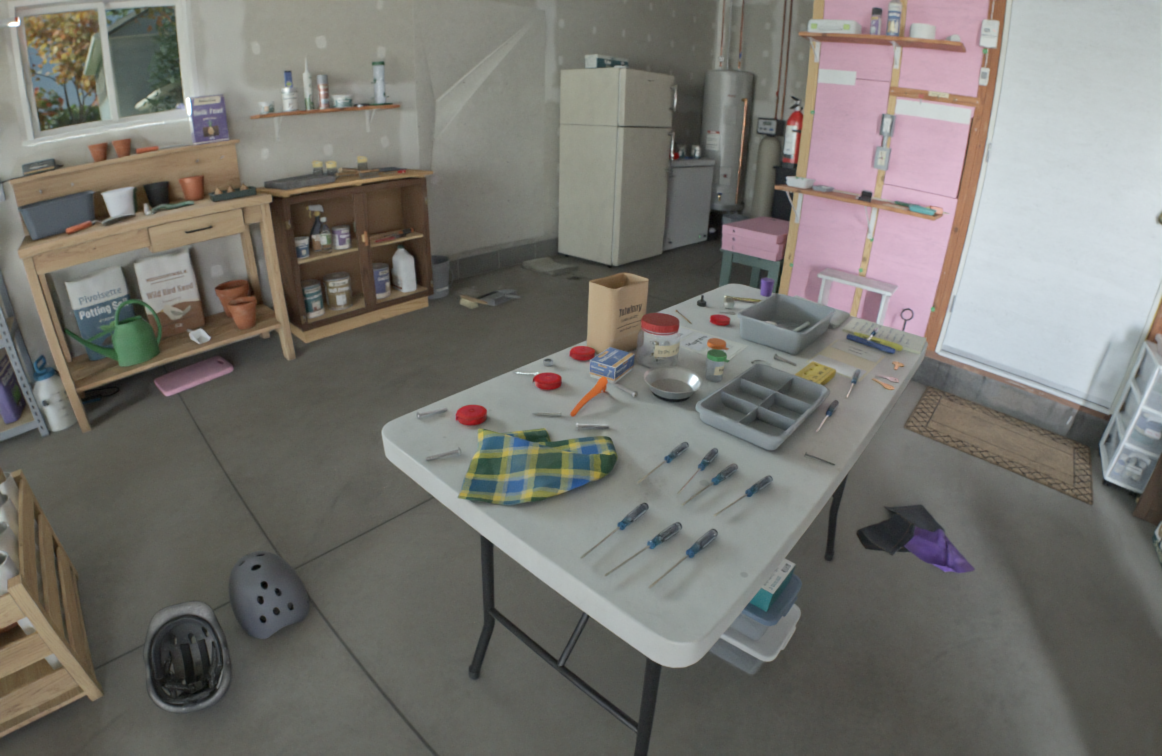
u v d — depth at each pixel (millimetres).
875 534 1670
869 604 1423
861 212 2641
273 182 2712
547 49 3963
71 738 957
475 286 4010
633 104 3872
